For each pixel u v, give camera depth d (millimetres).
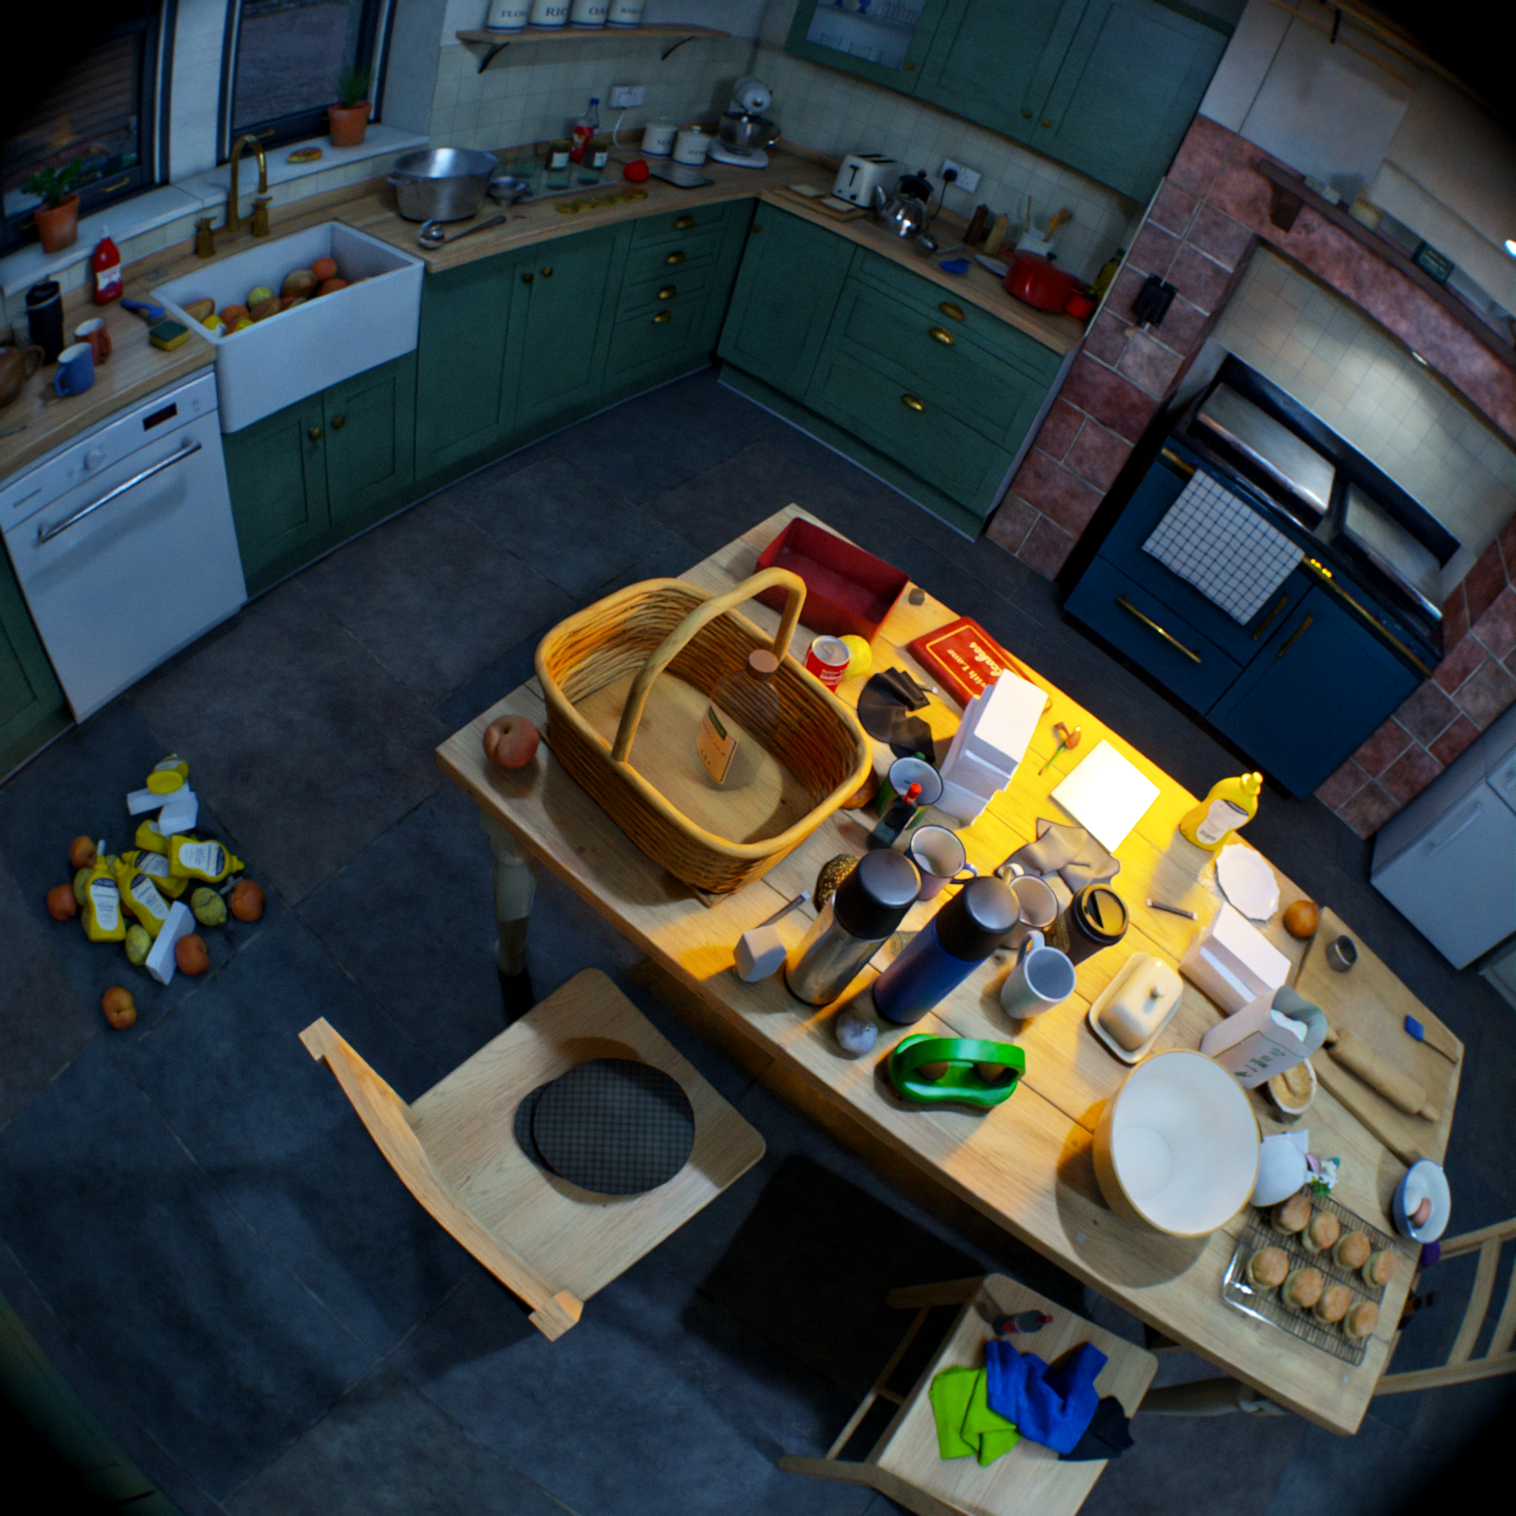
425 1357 1373
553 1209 1233
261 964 1745
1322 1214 1092
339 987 1773
